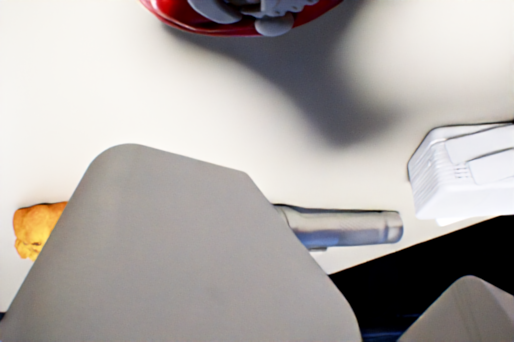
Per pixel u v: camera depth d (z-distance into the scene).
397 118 0.447
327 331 0.056
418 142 0.493
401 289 3.281
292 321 0.055
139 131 0.418
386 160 0.522
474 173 0.448
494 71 0.397
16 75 0.337
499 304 0.088
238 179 0.077
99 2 0.289
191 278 0.054
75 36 0.311
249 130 0.436
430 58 0.373
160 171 0.069
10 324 0.052
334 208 0.630
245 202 0.072
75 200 0.062
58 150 0.430
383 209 0.654
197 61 0.346
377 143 0.485
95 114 0.388
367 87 0.397
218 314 0.051
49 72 0.338
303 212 0.631
